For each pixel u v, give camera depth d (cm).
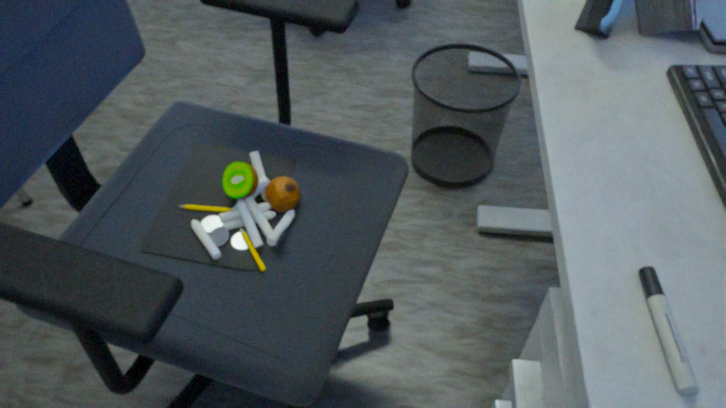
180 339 85.5
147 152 108.5
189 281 91.5
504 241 158.3
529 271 152.5
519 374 78.8
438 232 159.6
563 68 82.7
